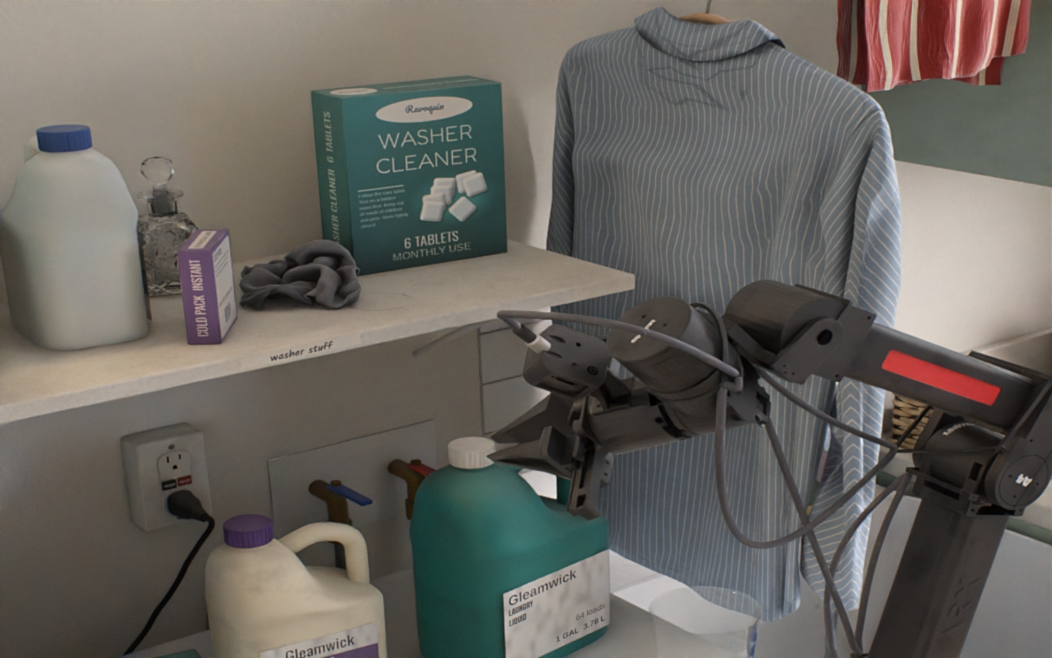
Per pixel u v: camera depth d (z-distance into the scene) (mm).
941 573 1255
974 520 1244
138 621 1764
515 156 1870
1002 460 1218
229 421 1754
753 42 1552
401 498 1919
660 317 1061
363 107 1573
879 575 2286
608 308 1825
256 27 1634
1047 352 2563
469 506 1508
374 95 1576
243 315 1504
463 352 1912
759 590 1752
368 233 1621
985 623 2202
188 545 1772
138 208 1619
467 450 1521
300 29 1663
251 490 1798
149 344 1422
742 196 1612
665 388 1067
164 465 1675
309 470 1830
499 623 1549
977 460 1232
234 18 1617
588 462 1135
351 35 1699
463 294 1560
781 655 2204
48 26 1511
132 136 1592
